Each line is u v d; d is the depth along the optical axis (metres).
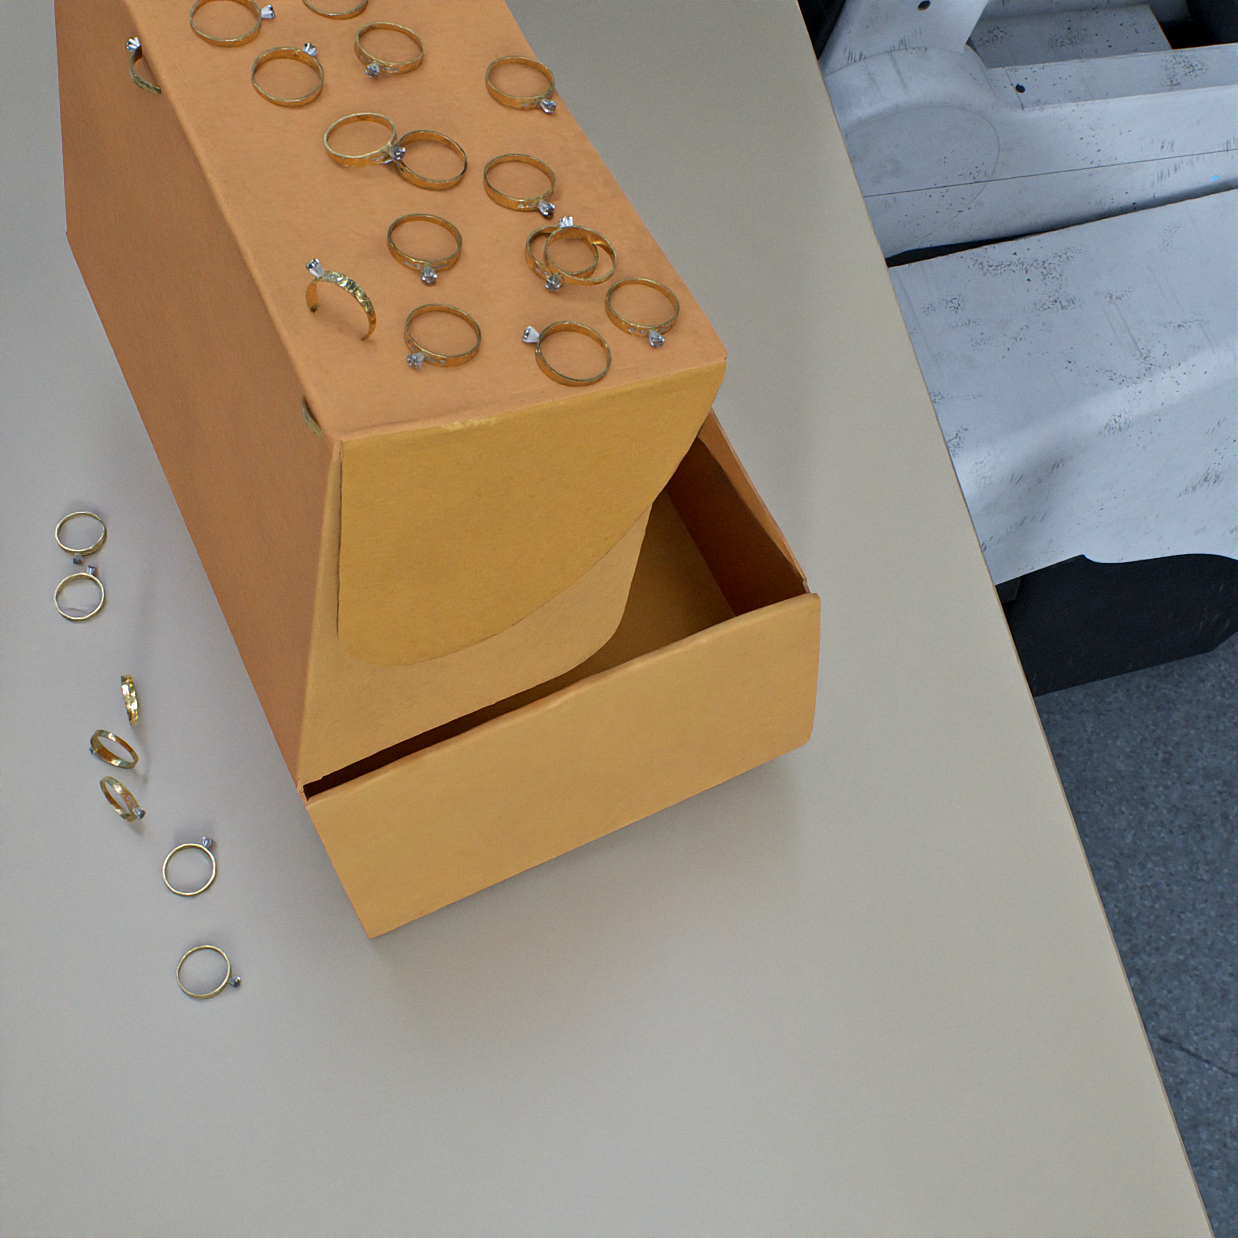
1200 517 1.382
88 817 0.736
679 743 0.673
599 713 0.634
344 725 0.590
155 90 0.535
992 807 0.752
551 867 0.735
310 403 0.484
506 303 0.511
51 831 0.733
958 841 0.746
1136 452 1.287
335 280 0.484
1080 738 1.560
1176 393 1.260
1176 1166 0.697
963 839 0.746
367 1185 0.683
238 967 0.714
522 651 0.599
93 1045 0.700
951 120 1.187
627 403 0.507
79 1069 0.696
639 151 0.880
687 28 0.912
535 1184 0.685
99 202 0.646
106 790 0.735
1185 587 1.454
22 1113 0.688
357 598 0.514
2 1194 0.676
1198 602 1.474
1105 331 1.266
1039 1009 0.719
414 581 0.517
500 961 0.719
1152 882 1.511
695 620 0.756
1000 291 1.276
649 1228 0.680
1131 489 1.319
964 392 1.241
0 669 0.760
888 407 0.828
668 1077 0.703
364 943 0.719
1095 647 1.476
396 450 0.484
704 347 0.515
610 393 0.502
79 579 0.778
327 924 0.722
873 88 1.161
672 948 0.723
